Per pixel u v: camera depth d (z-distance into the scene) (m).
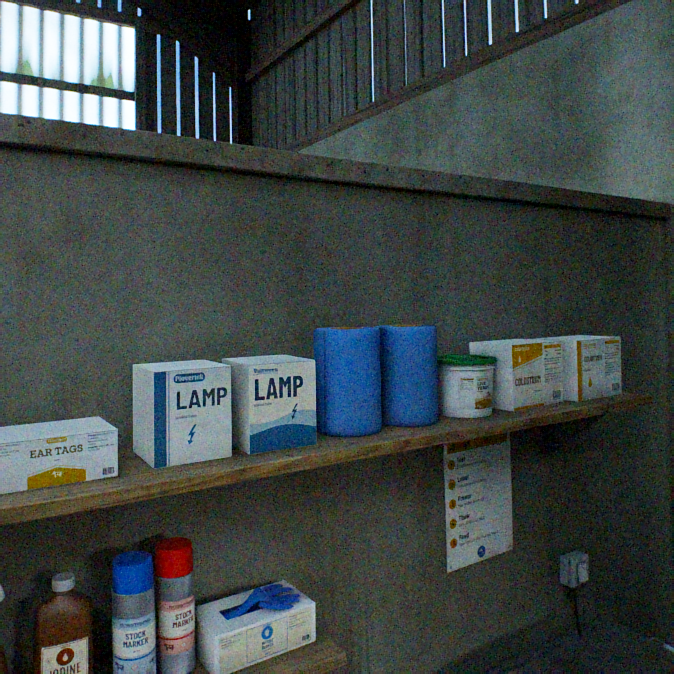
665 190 2.007
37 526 0.979
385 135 3.312
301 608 1.050
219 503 1.147
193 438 0.943
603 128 2.201
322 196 1.289
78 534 1.012
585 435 1.747
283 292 1.232
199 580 1.122
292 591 1.110
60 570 0.995
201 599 1.123
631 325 1.885
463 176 1.485
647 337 1.932
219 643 0.961
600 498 1.779
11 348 0.967
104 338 1.043
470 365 1.254
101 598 1.028
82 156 1.032
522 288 1.619
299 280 1.253
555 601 1.661
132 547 1.059
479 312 1.531
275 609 1.031
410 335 1.180
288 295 1.238
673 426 1.984
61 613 0.880
